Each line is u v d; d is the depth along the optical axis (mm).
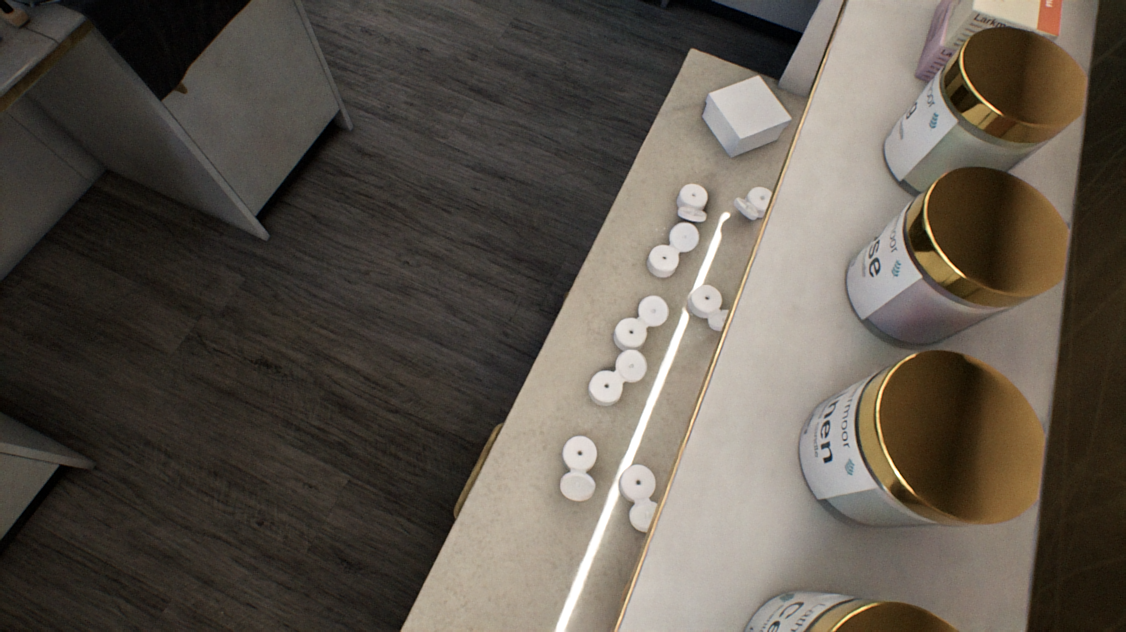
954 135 383
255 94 1397
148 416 1453
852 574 331
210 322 1555
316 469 1424
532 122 1865
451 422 1485
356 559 1352
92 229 1643
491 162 1798
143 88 1128
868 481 287
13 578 1303
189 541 1349
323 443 1449
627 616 317
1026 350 391
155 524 1359
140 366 1500
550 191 1768
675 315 802
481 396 1514
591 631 649
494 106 1882
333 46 1946
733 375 374
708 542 334
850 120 460
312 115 1620
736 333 385
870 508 308
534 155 1816
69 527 1348
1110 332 75
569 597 661
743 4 1953
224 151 1379
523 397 747
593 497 704
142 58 1065
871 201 431
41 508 1360
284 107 1505
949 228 318
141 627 1279
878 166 444
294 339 1548
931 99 391
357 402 1492
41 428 1429
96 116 1359
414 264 1651
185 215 1675
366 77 1902
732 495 345
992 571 336
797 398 370
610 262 829
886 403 277
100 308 1555
